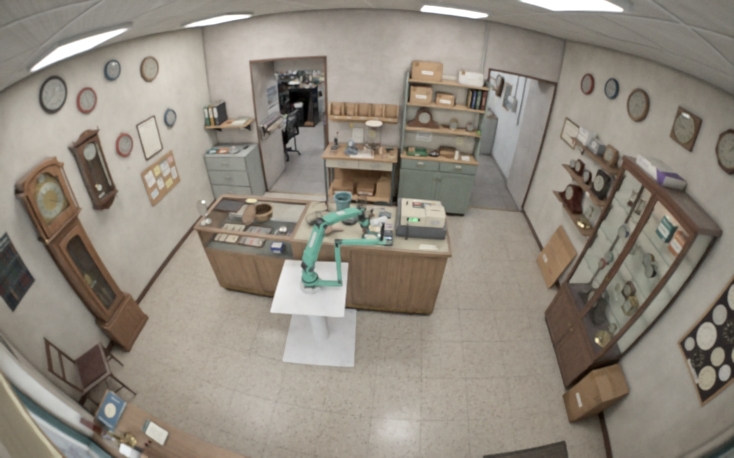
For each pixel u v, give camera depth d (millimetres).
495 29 2974
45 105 1146
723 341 730
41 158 1235
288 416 1940
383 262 2426
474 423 1924
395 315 2859
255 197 2849
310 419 1941
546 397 2036
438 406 2073
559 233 3162
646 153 1733
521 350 2481
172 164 3163
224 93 3727
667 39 666
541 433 1759
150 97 2545
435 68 3170
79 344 1598
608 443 1461
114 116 2061
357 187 4112
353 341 2579
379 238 1915
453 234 3947
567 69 2949
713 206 1012
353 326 2718
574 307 2201
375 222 1832
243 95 3742
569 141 3048
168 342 2305
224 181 4081
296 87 6769
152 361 2086
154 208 2907
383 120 3723
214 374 2141
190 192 3640
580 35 1883
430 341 2612
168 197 3164
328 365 2362
